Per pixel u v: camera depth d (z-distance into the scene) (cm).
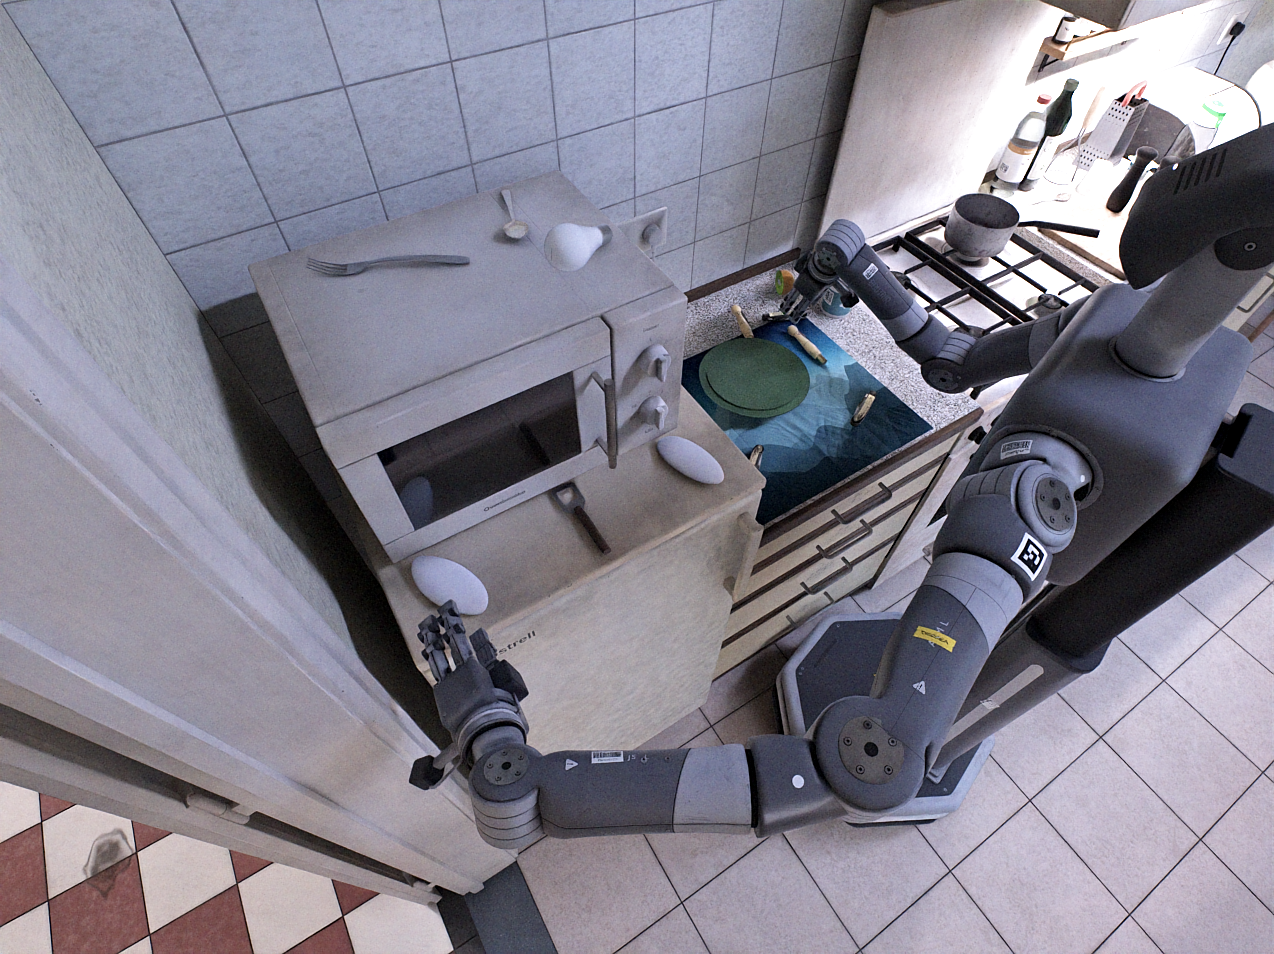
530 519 95.2
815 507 120.3
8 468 32.9
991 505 68.2
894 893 160.7
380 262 86.9
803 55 124.0
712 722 184.8
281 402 115.4
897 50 128.6
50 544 37.0
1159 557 81.7
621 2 99.2
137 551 40.5
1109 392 71.9
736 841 167.2
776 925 156.6
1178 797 173.9
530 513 95.8
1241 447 72.1
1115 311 80.1
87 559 39.0
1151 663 196.0
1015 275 168.5
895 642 63.2
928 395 137.1
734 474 100.4
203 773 61.6
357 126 91.6
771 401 128.6
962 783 151.9
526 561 91.1
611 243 89.9
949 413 134.2
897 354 144.4
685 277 149.1
